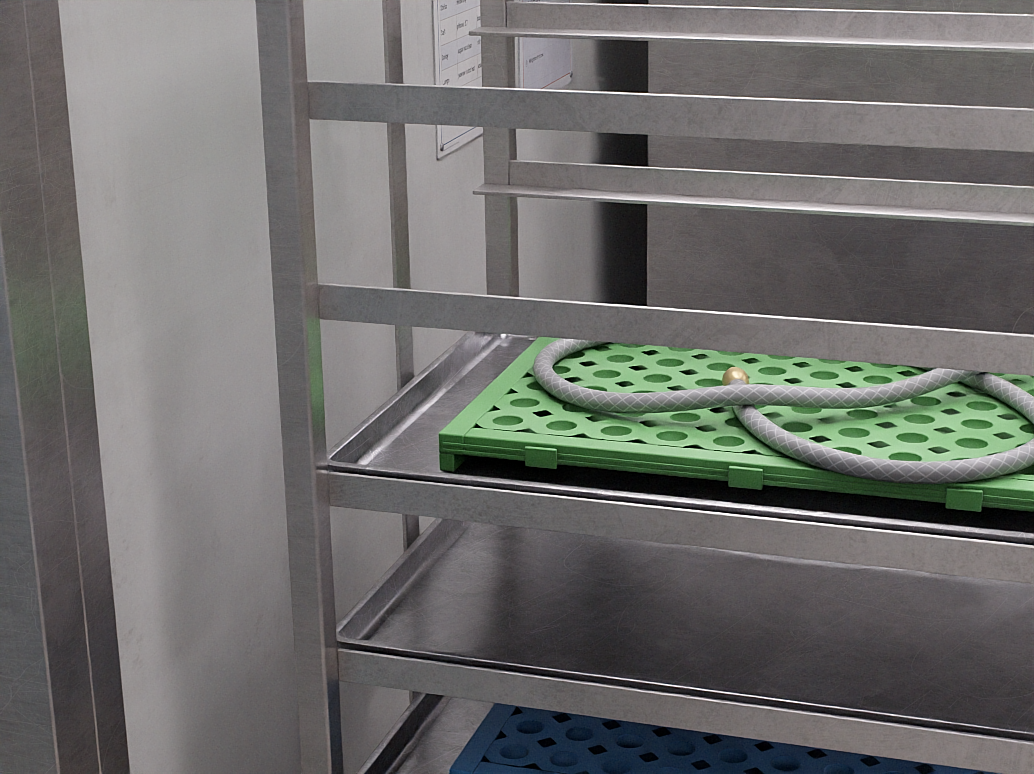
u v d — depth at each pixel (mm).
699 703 1310
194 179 1402
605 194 1644
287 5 1219
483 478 1321
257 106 1493
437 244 1915
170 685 1433
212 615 1492
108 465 1315
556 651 1423
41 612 1226
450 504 1322
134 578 1365
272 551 1591
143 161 1326
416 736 1582
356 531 1769
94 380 1287
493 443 1373
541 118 1213
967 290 2319
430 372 1555
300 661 1375
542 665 1353
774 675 1380
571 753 1495
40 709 1250
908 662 1397
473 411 1428
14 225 1157
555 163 1668
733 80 2327
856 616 1472
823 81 2294
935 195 1574
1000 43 1510
